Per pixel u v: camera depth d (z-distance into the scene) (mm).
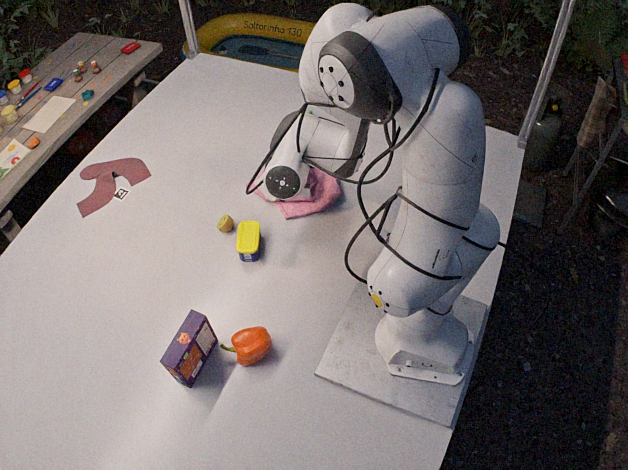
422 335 849
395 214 1224
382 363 963
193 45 1681
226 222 1174
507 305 1922
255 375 974
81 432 889
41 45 2946
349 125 770
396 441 878
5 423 888
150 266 1147
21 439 868
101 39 2009
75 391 946
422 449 864
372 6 3502
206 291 1101
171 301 1086
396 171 1317
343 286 1100
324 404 932
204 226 1218
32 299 1092
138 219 1240
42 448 860
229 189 1294
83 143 2577
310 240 1182
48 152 1554
